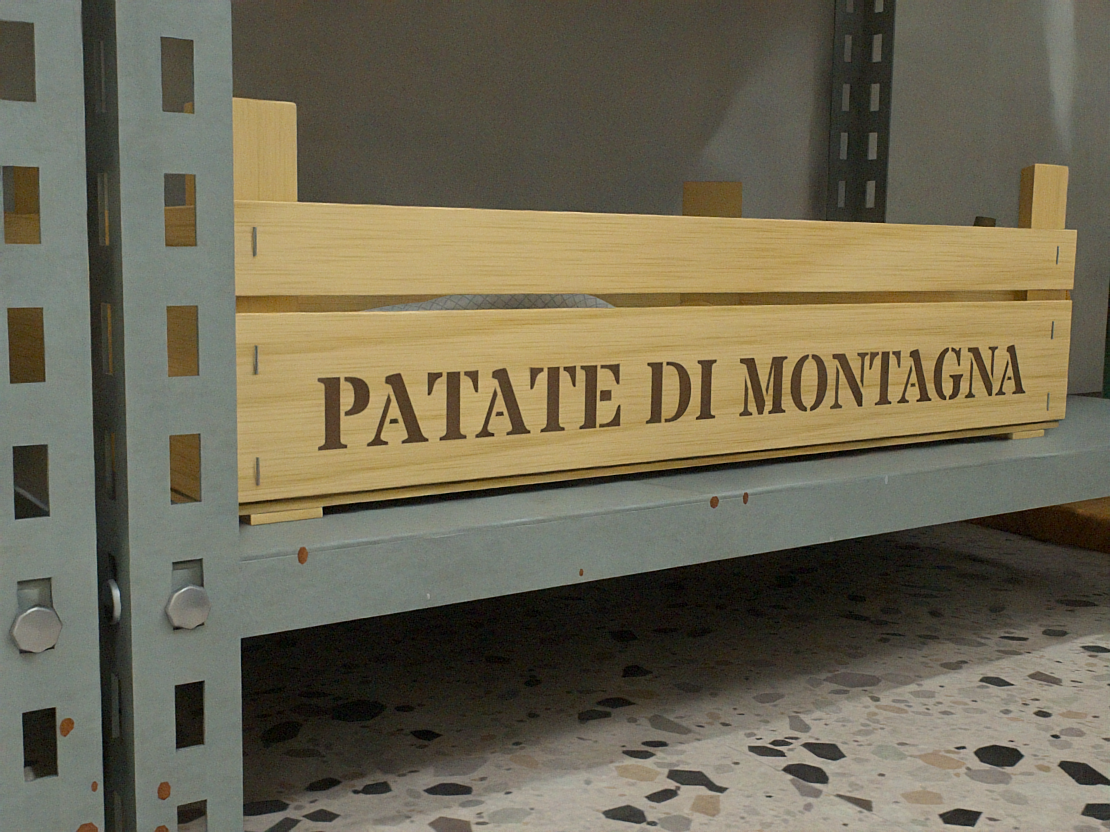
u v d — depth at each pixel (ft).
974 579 2.939
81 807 1.318
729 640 2.448
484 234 1.666
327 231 1.542
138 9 1.262
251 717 2.010
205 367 1.340
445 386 1.658
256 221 1.490
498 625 2.521
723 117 3.419
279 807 1.691
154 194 1.291
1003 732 1.998
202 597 1.358
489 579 1.581
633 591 2.788
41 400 1.251
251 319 1.500
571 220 1.740
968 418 2.267
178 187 2.621
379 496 1.632
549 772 1.817
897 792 1.769
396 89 2.872
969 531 3.449
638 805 1.714
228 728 1.399
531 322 1.722
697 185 3.088
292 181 1.525
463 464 1.686
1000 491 2.141
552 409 1.756
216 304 1.339
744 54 3.436
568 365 1.764
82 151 1.247
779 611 2.651
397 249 1.597
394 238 1.593
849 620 2.594
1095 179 4.384
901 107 3.803
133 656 1.331
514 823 1.655
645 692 2.152
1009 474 2.150
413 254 1.611
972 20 3.938
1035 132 4.172
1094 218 4.406
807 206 3.630
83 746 1.312
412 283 1.614
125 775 1.375
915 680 2.235
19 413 1.241
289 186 1.524
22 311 2.169
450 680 2.197
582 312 1.768
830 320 2.044
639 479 1.888
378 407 1.607
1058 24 4.178
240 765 1.412
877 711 2.081
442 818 1.666
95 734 1.317
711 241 1.885
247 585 1.402
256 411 1.516
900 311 2.135
